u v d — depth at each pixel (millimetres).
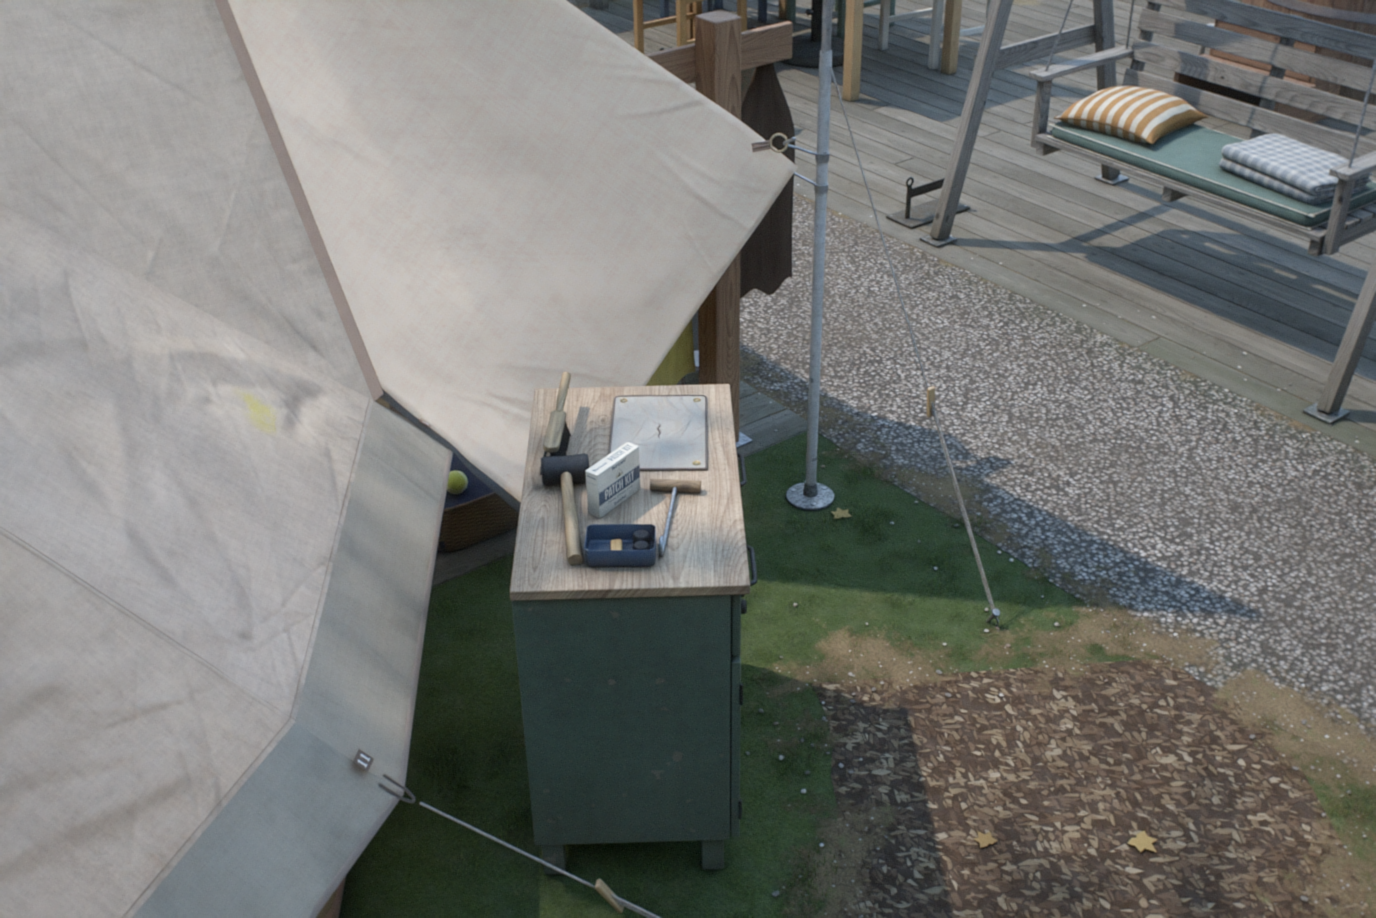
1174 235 5869
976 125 5662
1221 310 5306
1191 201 6163
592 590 2690
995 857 3145
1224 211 6078
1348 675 3622
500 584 3983
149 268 3379
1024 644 3742
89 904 2278
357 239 3724
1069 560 4039
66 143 3331
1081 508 4251
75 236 3285
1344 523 4172
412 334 3768
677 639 2775
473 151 3804
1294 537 4117
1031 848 3164
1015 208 6117
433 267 3800
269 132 3643
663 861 3150
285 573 2965
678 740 2910
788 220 4484
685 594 2701
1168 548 4081
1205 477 4382
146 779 2446
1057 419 4675
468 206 3816
